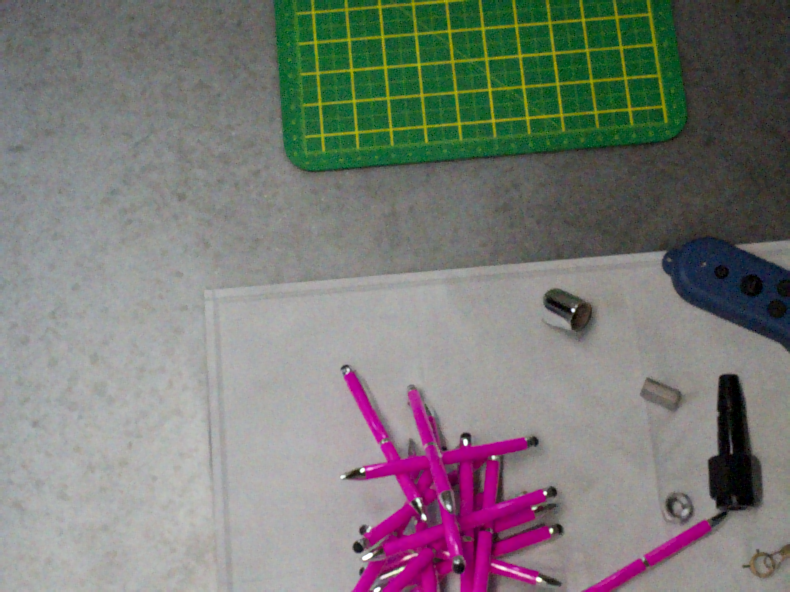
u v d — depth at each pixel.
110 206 1.065
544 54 1.093
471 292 1.041
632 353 1.026
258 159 1.074
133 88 1.093
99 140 1.081
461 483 0.968
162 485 1.005
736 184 1.063
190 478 1.006
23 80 1.096
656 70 1.087
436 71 1.090
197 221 1.061
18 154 1.078
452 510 0.900
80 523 0.998
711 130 1.076
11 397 1.025
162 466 1.009
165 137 1.081
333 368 1.026
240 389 1.022
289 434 1.013
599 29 1.098
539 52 1.093
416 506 0.942
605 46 1.094
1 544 0.995
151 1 1.113
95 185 1.070
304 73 1.091
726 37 1.098
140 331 1.037
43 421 1.019
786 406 1.013
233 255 1.053
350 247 1.054
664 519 0.992
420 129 1.076
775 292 1.015
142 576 0.987
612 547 0.987
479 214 1.059
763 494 0.996
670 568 0.982
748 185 1.063
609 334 1.030
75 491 1.005
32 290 1.048
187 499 1.002
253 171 1.072
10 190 1.070
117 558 0.991
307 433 1.013
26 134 1.083
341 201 1.064
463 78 1.088
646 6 1.103
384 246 1.053
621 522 0.992
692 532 0.979
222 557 0.989
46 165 1.075
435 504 0.997
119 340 1.036
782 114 1.079
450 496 0.908
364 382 1.023
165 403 1.022
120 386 1.026
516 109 1.080
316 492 1.001
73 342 1.036
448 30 1.099
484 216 1.059
